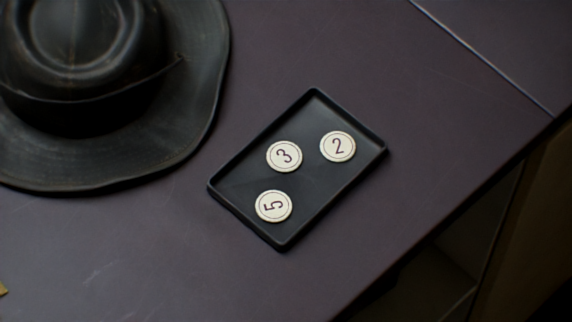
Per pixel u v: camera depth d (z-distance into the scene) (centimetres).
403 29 162.9
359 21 163.2
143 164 151.3
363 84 159.0
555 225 196.5
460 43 162.6
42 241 147.9
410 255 150.8
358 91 158.5
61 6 146.7
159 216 149.8
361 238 149.4
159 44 152.4
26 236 148.1
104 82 145.7
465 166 154.2
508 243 182.3
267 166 153.0
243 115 156.4
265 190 151.5
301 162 153.4
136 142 153.7
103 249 147.7
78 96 146.4
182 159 152.1
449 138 155.9
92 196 150.7
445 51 161.6
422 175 153.5
